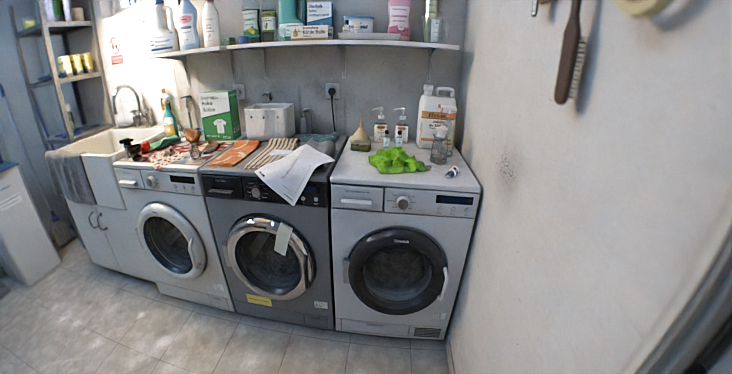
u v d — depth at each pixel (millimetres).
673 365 233
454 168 1082
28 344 1019
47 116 1737
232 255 1207
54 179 1269
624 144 339
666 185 261
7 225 1217
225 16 1397
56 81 1252
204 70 1535
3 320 1088
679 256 234
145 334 1257
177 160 1174
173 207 1215
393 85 1458
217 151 1284
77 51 1556
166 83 1592
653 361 245
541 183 593
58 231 1744
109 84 1636
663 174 266
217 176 1097
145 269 1471
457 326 1176
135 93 1583
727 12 165
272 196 1099
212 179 1105
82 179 1236
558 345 458
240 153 1243
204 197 1166
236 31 1426
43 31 1117
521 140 705
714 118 194
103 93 1672
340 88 1498
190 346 1243
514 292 682
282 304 1360
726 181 181
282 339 1344
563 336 447
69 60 1348
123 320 1306
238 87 1548
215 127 1415
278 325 1420
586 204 427
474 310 982
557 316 478
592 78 410
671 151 254
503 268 770
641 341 271
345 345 1332
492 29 916
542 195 585
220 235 1229
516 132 737
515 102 744
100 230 1408
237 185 1100
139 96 1649
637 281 296
